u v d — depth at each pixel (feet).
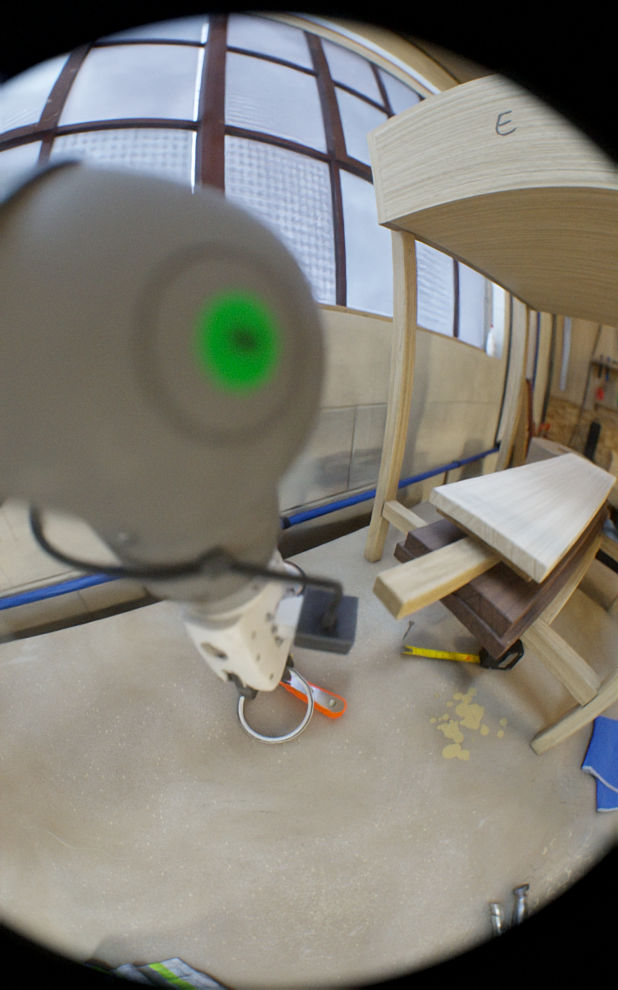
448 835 0.362
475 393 2.909
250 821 0.537
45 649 1.059
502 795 0.407
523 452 3.683
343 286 1.834
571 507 0.703
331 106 0.761
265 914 0.222
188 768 0.698
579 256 0.319
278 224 1.452
